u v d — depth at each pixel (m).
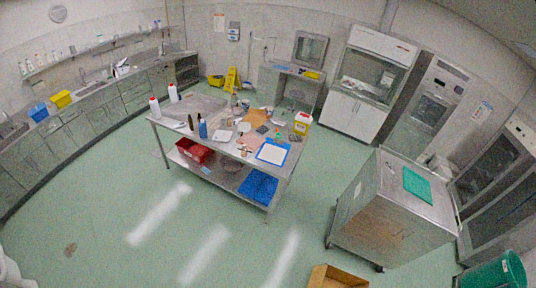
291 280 1.516
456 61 1.515
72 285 1.250
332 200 2.144
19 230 1.474
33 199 1.825
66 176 2.171
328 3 2.134
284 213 2.005
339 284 1.468
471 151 2.048
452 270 1.388
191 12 3.358
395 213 0.991
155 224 1.827
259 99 3.716
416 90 1.865
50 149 1.947
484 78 1.312
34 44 1.394
